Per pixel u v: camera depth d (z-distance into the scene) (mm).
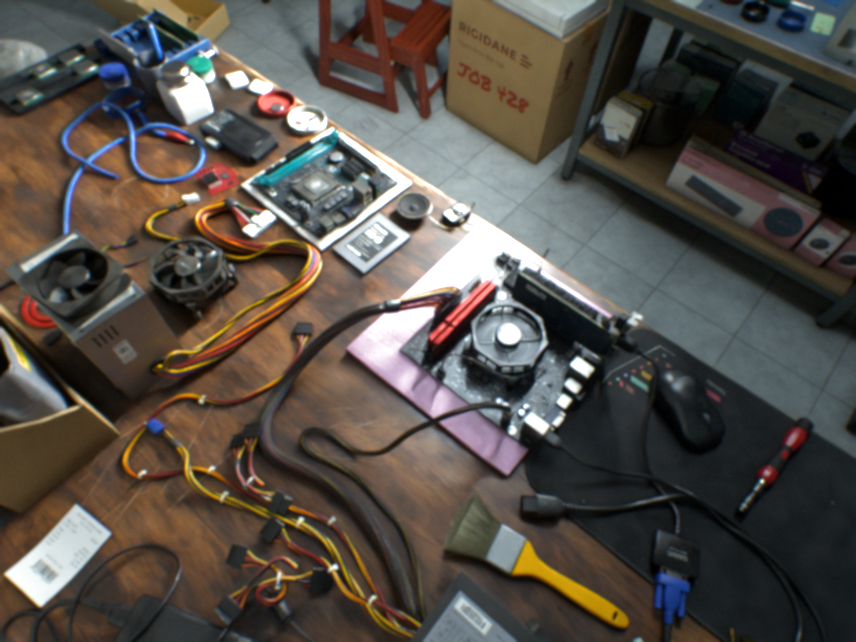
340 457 702
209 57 1109
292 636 600
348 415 731
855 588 643
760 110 2199
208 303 813
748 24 1521
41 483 651
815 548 664
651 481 697
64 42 2645
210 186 923
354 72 2618
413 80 2603
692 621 621
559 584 626
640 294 2016
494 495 684
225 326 787
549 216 2196
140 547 635
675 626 618
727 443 727
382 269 856
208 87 1062
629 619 620
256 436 689
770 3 1569
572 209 2219
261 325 785
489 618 480
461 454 709
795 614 627
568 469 701
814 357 1905
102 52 1085
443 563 642
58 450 640
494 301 815
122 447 699
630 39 2302
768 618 623
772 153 1890
